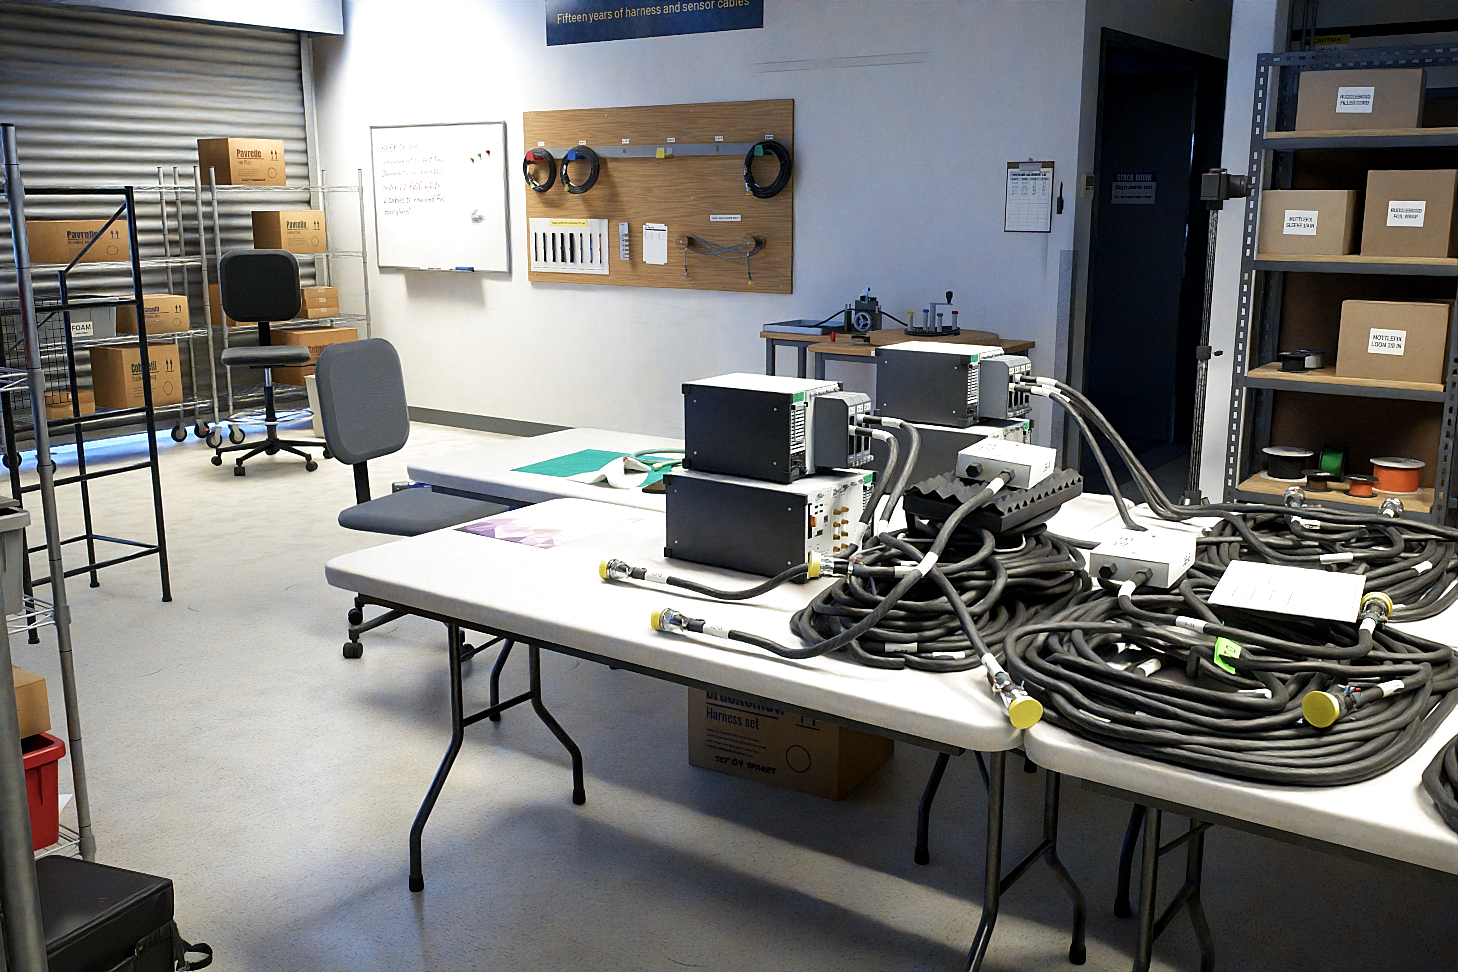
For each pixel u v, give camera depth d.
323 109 8.899
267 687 4.104
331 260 9.116
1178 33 6.882
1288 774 1.681
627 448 3.951
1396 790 1.685
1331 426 4.667
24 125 7.375
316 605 4.922
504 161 8.008
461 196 8.275
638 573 2.551
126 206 4.671
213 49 8.233
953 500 2.362
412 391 8.866
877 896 2.881
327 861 3.034
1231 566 2.351
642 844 3.112
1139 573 2.250
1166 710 1.808
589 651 2.321
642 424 7.758
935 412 3.265
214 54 8.250
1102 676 1.898
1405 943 2.699
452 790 3.395
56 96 7.497
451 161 8.273
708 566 2.700
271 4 8.094
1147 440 8.101
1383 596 2.173
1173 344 7.915
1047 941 2.707
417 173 8.466
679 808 3.294
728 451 2.678
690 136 7.192
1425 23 7.041
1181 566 2.334
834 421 2.638
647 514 3.138
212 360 7.873
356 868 3.002
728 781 3.445
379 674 4.215
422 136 8.383
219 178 7.932
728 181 7.099
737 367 7.295
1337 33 7.290
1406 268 4.089
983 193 6.297
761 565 2.616
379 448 4.551
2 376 2.670
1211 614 2.116
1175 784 1.739
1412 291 4.448
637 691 4.069
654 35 7.235
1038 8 5.994
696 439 2.718
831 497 2.615
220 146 7.874
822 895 2.885
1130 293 8.002
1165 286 7.881
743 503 2.616
